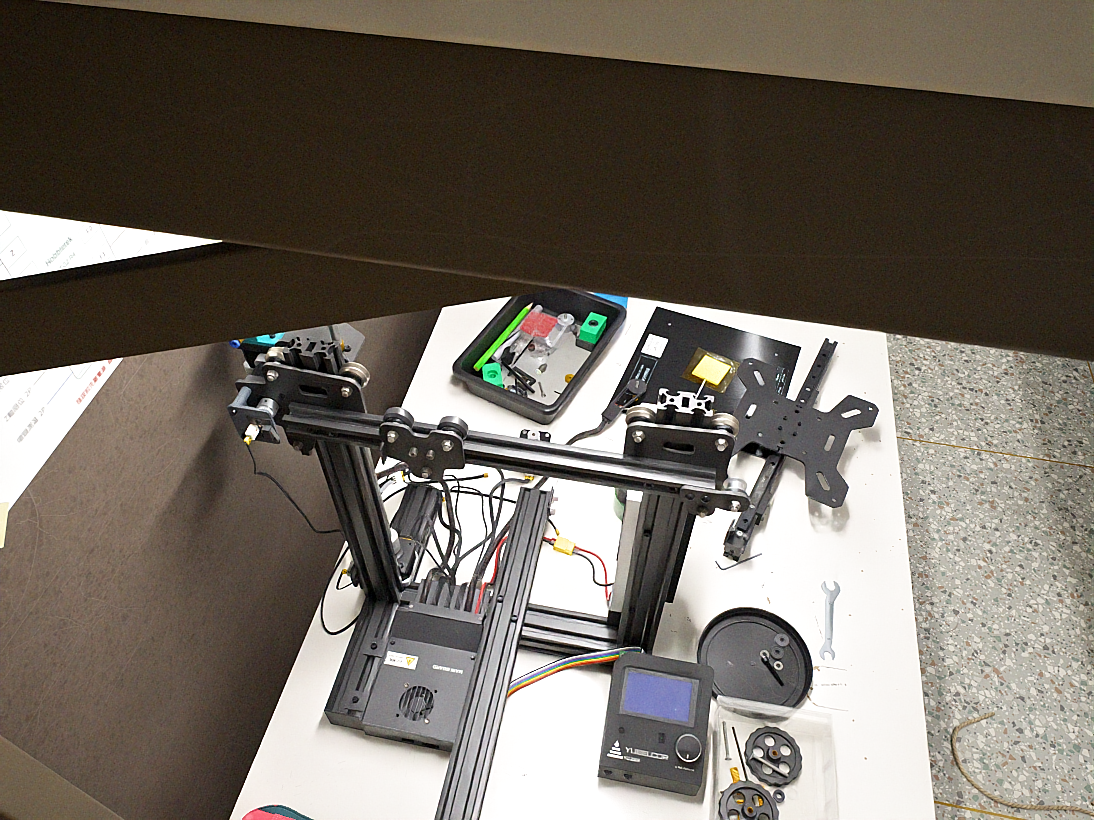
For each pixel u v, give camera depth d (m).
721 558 1.015
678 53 0.067
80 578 0.613
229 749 0.908
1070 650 1.737
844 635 0.949
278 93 0.082
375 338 1.170
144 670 0.717
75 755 0.640
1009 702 1.664
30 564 0.559
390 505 1.063
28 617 0.565
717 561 1.012
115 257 0.594
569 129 0.078
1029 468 2.051
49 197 0.099
